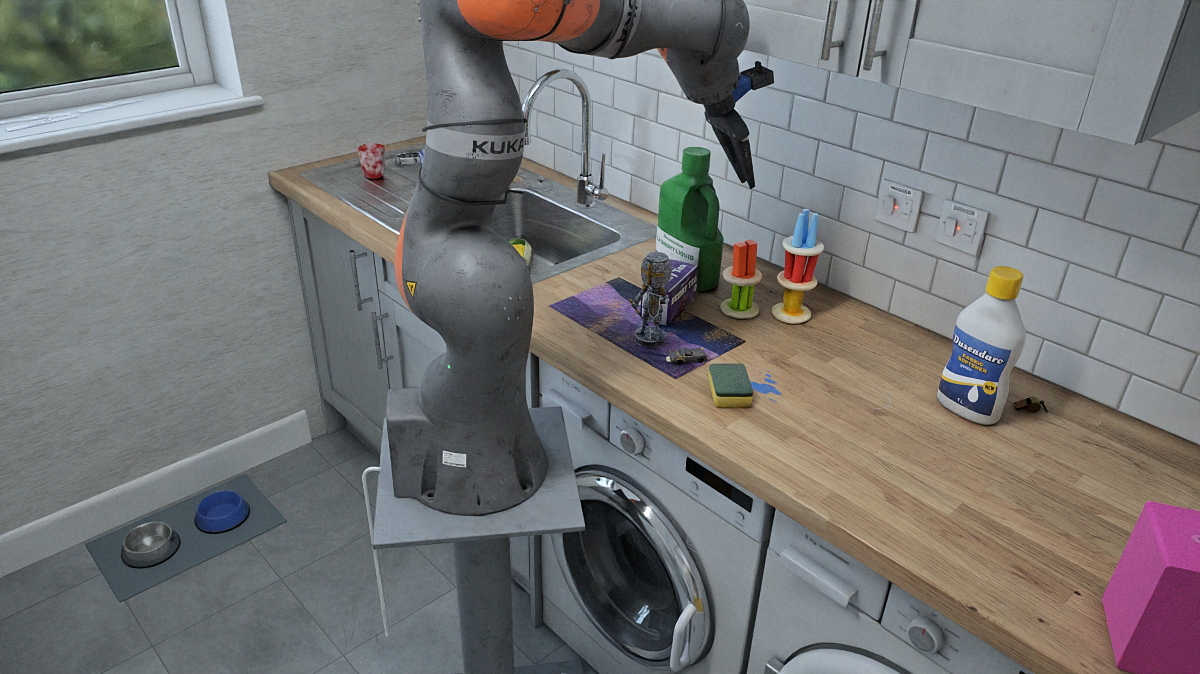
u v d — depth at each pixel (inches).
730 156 62.86
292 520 100.78
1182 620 39.99
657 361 64.77
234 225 95.15
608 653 80.69
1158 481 54.57
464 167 46.81
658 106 82.85
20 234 81.38
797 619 59.39
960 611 46.05
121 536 97.71
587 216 87.08
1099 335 60.02
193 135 88.45
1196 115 51.58
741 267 69.10
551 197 91.02
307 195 90.05
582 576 77.00
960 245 64.75
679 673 72.69
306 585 92.55
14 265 82.07
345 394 105.90
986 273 64.48
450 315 49.27
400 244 51.42
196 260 93.81
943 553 48.77
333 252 94.23
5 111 82.45
